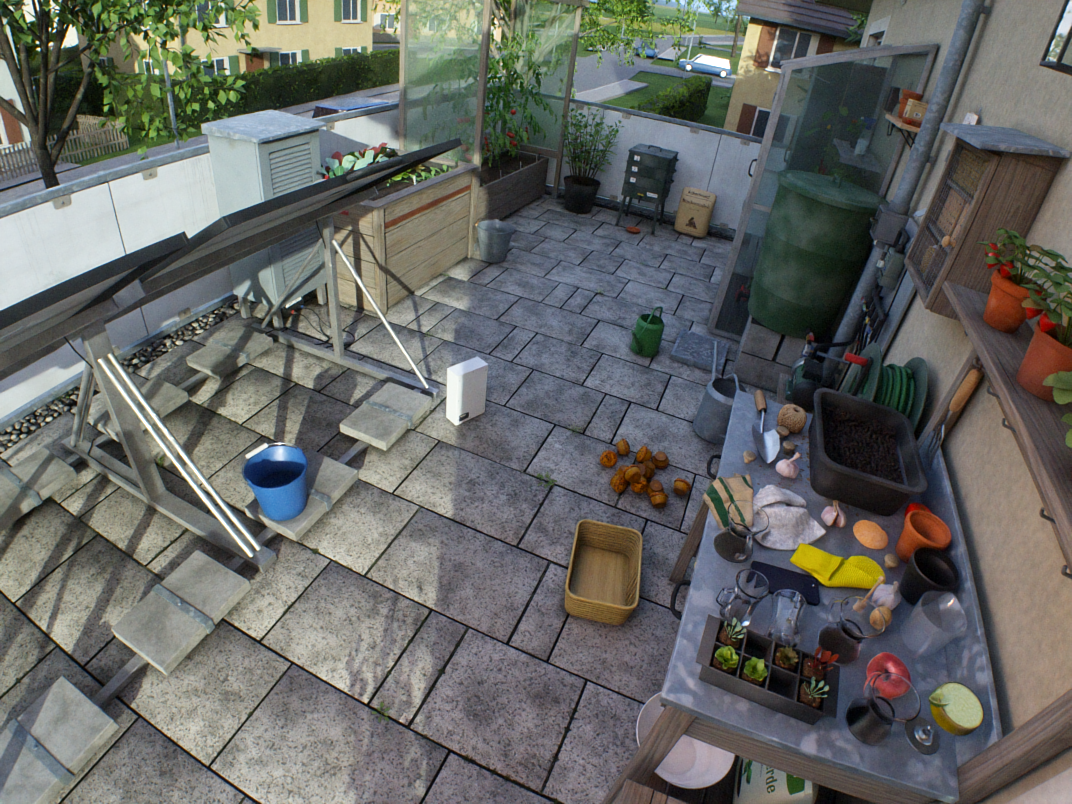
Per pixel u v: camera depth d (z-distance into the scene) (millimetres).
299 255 3182
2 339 1142
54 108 20686
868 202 2607
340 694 1651
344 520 2213
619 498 2489
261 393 2792
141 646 1581
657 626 1982
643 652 1892
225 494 2234
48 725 1322
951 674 945
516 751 1579
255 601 1867
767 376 3297
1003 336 1056
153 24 5461
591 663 1841
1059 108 1196
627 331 3735
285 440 2540
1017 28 1541
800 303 2934
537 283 4179
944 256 1550
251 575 1949
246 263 3080
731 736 930
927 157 2203
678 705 894
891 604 1046
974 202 1287
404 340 3343
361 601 1931
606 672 1819
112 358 1733
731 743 942
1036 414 813
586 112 5546
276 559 2021
